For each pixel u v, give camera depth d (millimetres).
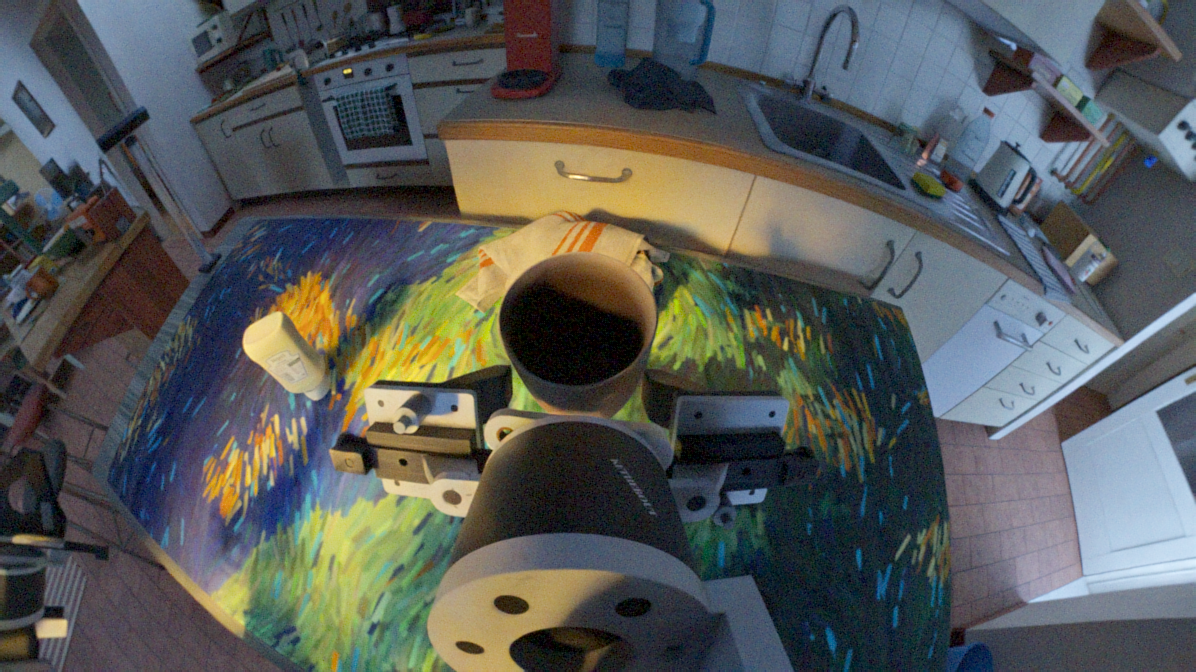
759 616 53
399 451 118
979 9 314
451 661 60
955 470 1136
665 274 596
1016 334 688
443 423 126
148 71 791
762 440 125
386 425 124
